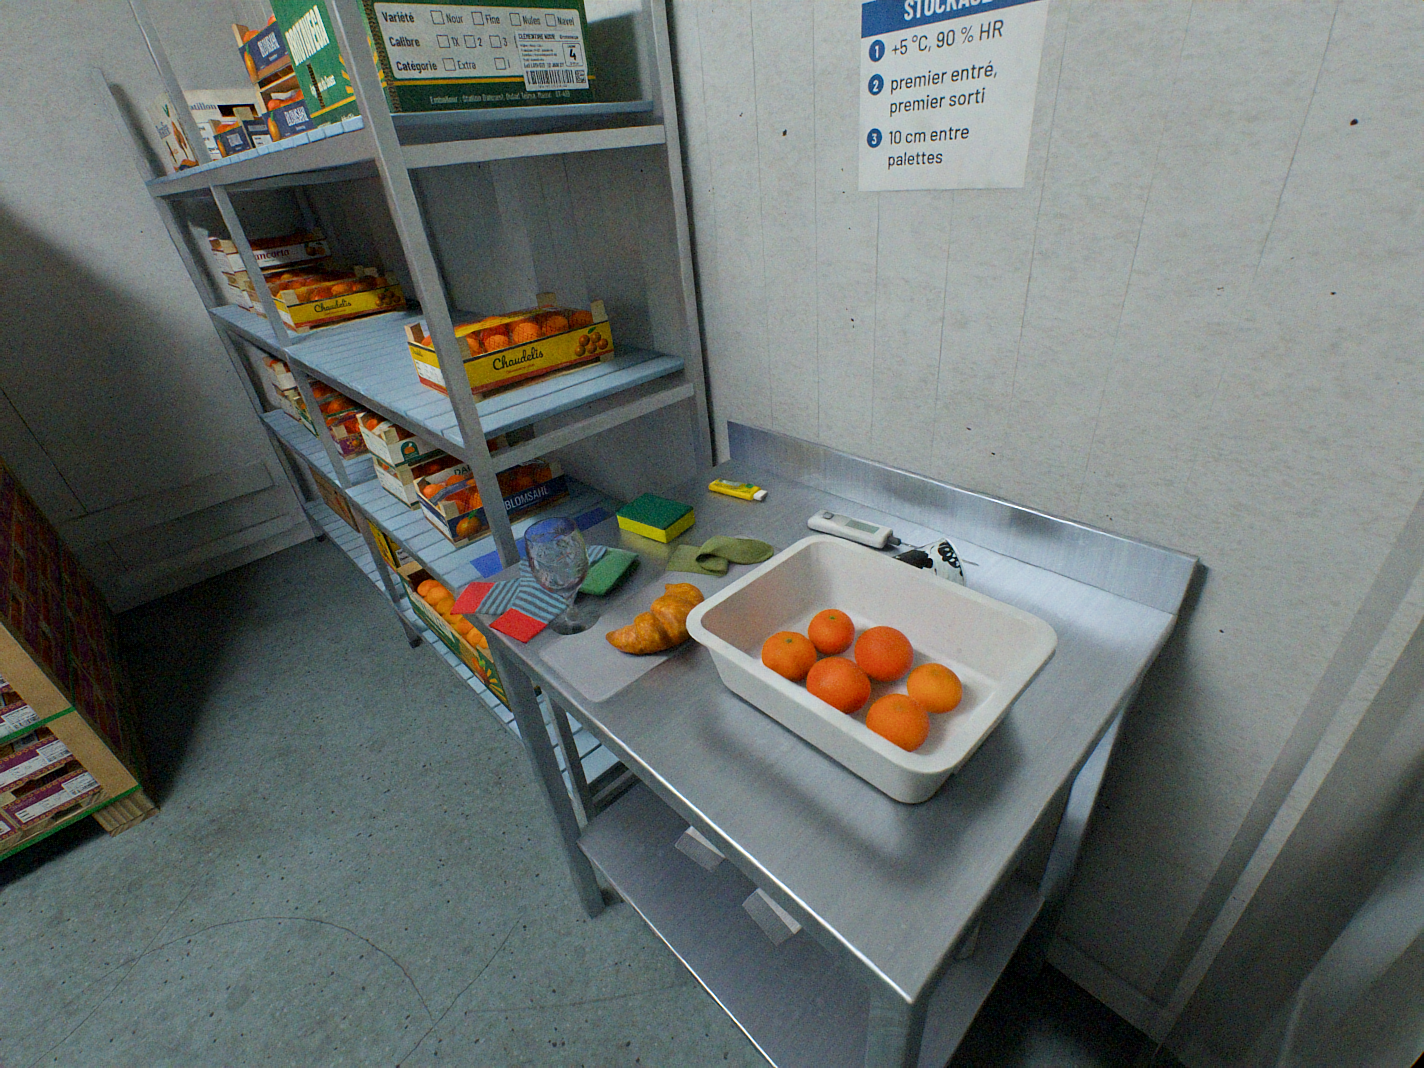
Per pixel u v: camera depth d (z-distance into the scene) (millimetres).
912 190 783
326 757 1773
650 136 962
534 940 1306
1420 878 343
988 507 862
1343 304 554
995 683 671
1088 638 724
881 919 488
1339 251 543
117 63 2038
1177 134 586
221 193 1449
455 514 1461
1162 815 896
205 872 1507
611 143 924
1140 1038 1079
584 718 706
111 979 1320
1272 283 582
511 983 1242
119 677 1980
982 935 1004
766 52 844
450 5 805
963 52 680
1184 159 590
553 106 877
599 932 1308
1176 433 688
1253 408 631
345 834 1559
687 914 1074
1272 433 628
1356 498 603
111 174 2111
